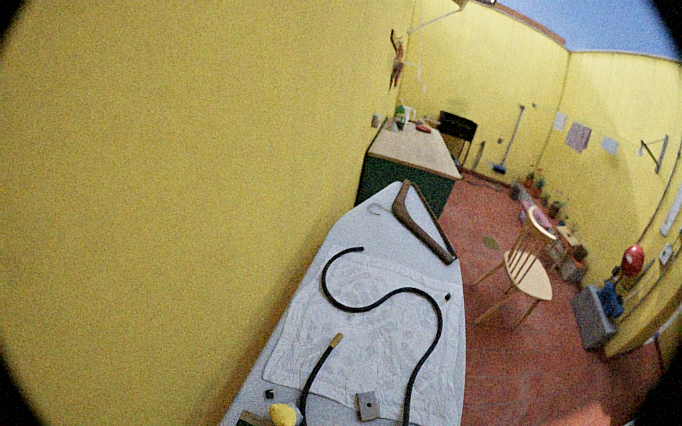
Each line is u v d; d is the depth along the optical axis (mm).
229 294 248
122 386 71
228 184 204
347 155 734
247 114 198
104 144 71
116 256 91
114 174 83
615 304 592
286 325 338
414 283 448
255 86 193
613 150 954
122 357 82
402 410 221
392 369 286
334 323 356
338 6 287
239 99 179
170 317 146
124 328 92
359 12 392
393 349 318
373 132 1292
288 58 227
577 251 1387
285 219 376
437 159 1222
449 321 366
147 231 118
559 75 1887
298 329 336
